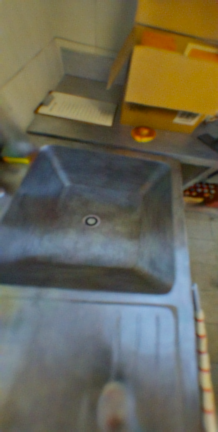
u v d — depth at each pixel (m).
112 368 0.245
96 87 0.630
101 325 0.269
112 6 0.455
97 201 0.686
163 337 0.274
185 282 0.318
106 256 0.580
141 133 0.509
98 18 0.482
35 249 0.527
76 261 0.556
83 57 0.579
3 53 0.343
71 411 0.218
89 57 0.577
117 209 0.682
